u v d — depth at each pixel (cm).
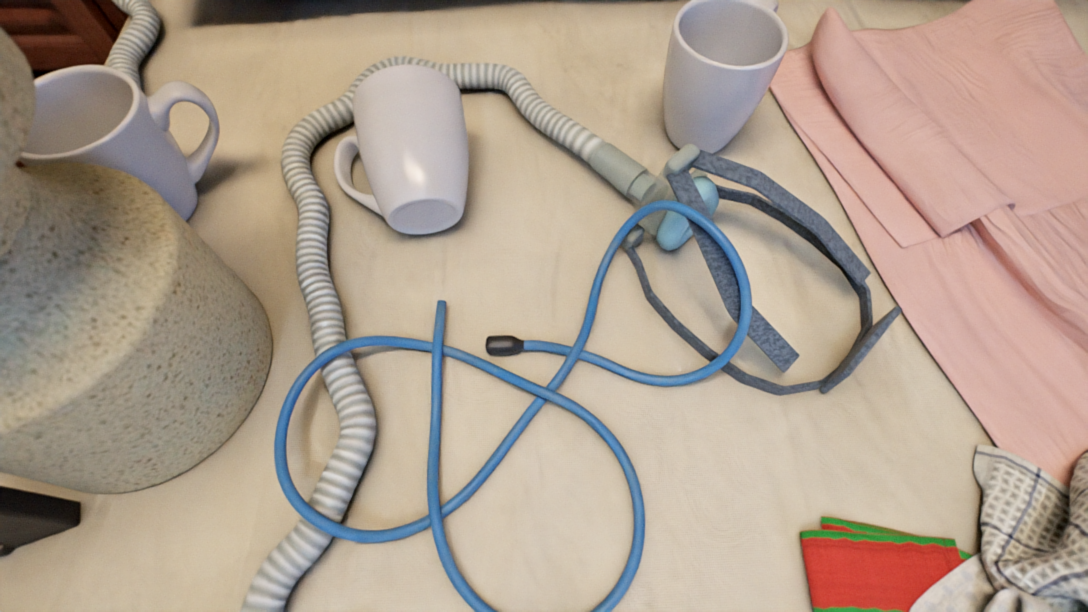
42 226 24.9
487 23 56.1
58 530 33.0
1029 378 38.3
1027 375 38.4
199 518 33.7
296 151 44.8
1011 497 33.6
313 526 31.4
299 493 34.6
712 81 39.8
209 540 33.1
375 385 38.0
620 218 44.8
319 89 51.4
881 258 42.8
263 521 33.7
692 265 42.9
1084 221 44.6
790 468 35.7
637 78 52.6
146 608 31.5
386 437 36.3
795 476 35.4
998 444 36.1
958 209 42.3
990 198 41.8
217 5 57.1
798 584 32.5
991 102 50.5
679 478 35.3
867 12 57.8
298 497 31.4
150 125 37.5
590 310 39.9
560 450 35.8
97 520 33.7
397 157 38.3
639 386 38.2
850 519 34.2
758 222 44.9
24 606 31.5
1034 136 48.2
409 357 39.0
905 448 36.4
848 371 34.6
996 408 37.3
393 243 43.4
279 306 40.7
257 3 57.3
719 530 33.9
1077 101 48.0
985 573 32.5
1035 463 35.6
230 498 34.2
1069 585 28.5
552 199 45.7
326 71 52.5
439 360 37.7
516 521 34.0
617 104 51.0
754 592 32.3
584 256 43.1
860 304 41.2
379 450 35.9
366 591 32.1
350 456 33.4
